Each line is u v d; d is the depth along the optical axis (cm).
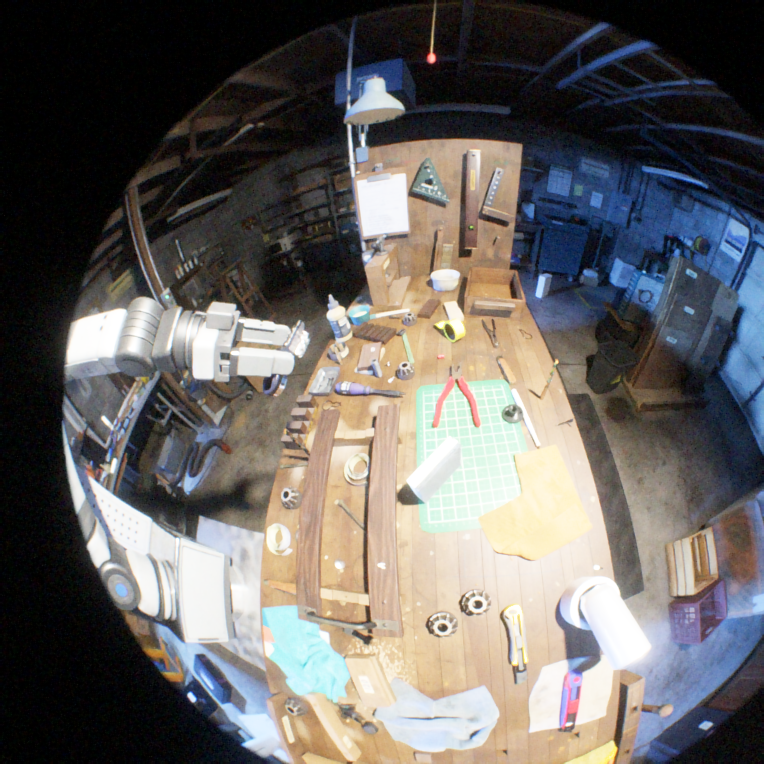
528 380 62.7
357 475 44.0
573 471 46.9
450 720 13.6
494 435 51.9
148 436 101.7
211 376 15.0
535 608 30.3
